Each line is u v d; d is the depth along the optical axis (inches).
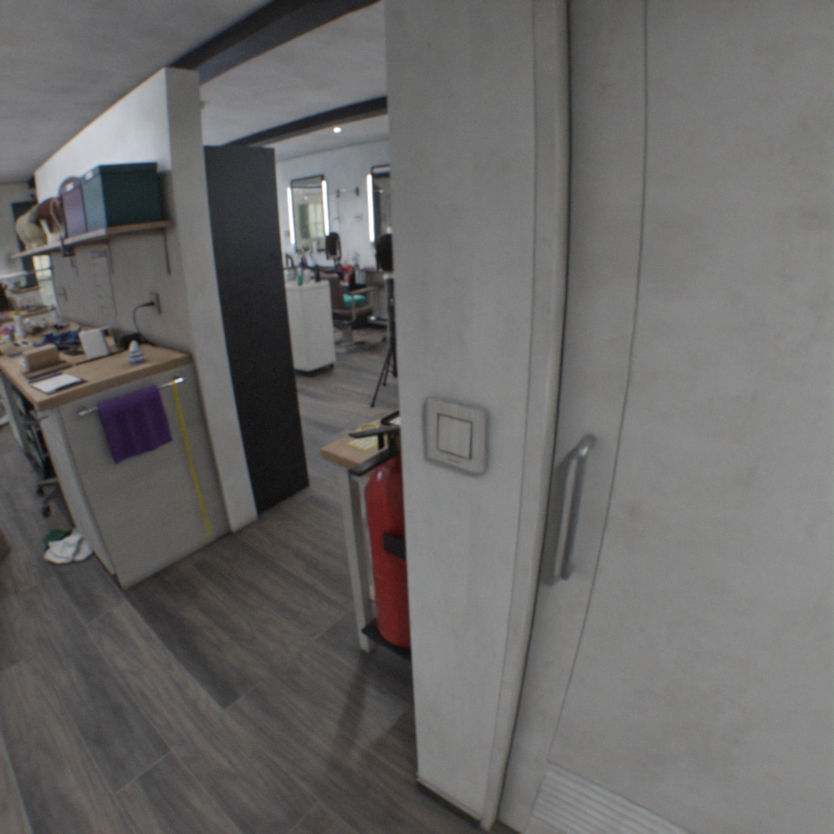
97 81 86.19
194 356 74.09
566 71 16.72
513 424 22.68
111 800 39.65
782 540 17.42
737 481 18.10
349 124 171.67
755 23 12.35
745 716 20.52
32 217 91.81
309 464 112.15
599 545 23.38
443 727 35.91
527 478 23.16
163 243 69.63
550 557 25.54
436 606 30.82
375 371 178.31
